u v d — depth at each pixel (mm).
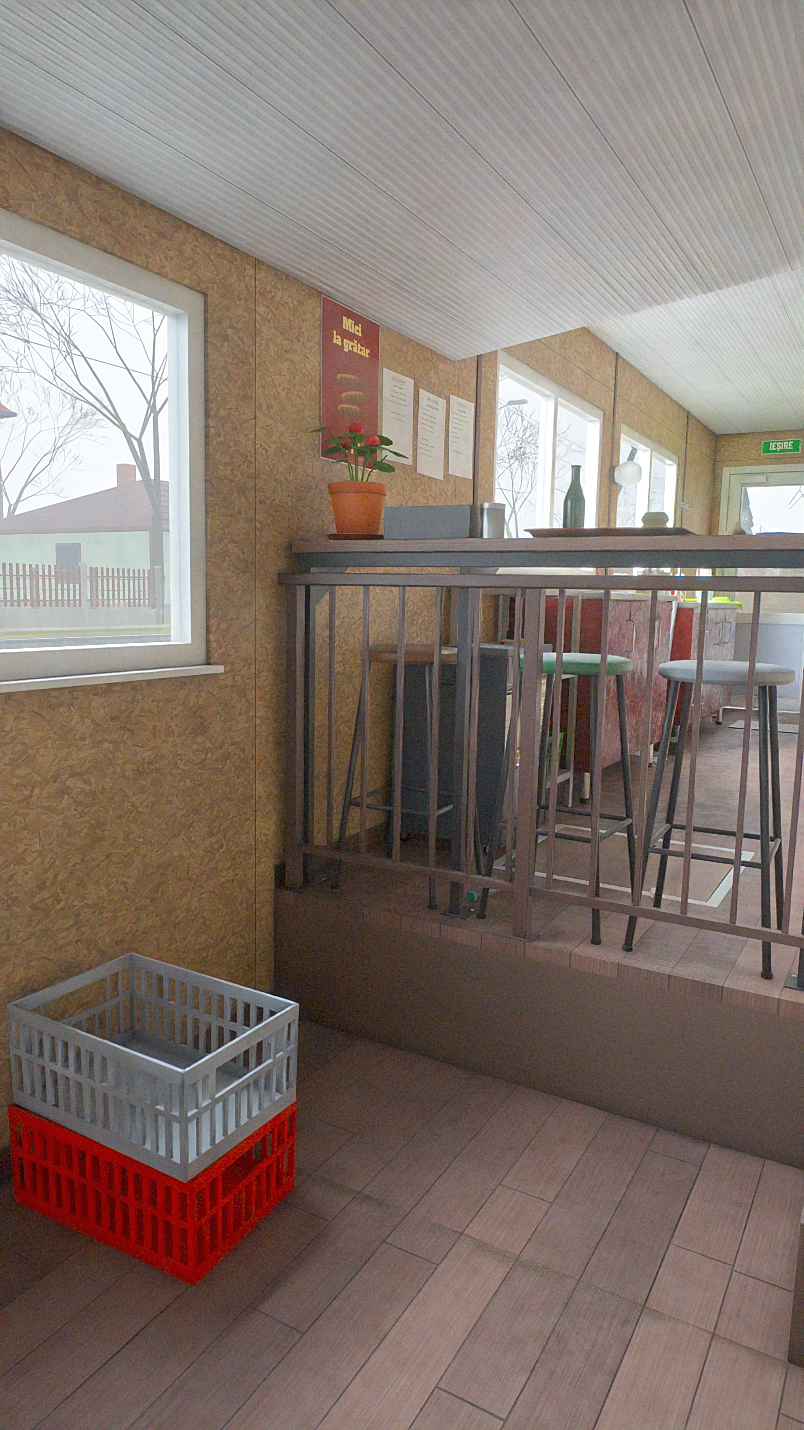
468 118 1906
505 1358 1560
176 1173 1675
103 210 2020
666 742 2292
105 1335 1590
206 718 2462
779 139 2097
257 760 2669
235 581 2515
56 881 2071
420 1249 1819
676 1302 1693
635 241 2579
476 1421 1438
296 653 2675
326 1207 1939
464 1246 1830
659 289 2958
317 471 2801
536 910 2641
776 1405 1477
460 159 2064
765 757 2184
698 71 1813
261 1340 1587
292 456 2687
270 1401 1466
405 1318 1643
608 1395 1490
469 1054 2512
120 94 1724
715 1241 1858
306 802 2797
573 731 3929
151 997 2139
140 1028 2346
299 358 2675
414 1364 1544
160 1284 1711
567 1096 2378
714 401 6396
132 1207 1759
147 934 2338
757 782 4605
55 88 1689
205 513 2409
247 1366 1532
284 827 2814
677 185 2274
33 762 1988
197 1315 1639
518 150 2048
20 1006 1904
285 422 2644
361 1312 1655
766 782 2185
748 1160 2132
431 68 1731
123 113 1783
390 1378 1515
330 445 2841
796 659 7550
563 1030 2363
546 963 2366
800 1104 2085
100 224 2016
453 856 2561
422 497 3385
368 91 1785
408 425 3249
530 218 2383
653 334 4825
